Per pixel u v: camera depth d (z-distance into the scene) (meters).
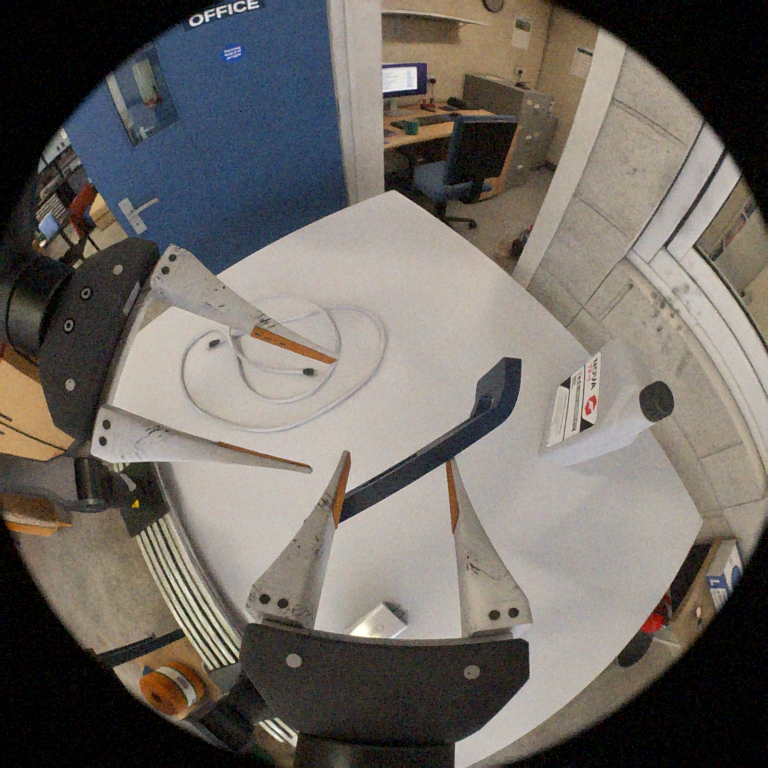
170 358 0.539
